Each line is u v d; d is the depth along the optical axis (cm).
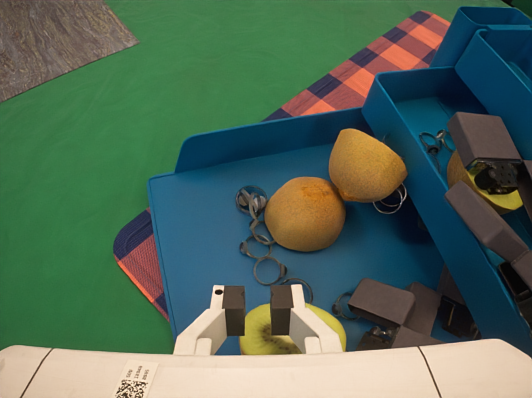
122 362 10.6
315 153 28.8
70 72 32.6
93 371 10.1
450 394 9.6
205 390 9.8
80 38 35.5
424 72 24.9
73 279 22.3
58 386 9.5
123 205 25.6
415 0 47.5
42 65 32.8
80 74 32.6
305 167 28.0
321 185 22.9
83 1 39.4
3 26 35.9
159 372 10.3
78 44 34.9
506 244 14.9
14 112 29.3
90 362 10.4
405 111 26.7
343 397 9.7
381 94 23.1
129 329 21.1
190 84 33.0
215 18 39.4
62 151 27.6
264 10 41.2
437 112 27.2
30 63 32.8
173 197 25.4
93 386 9.7
